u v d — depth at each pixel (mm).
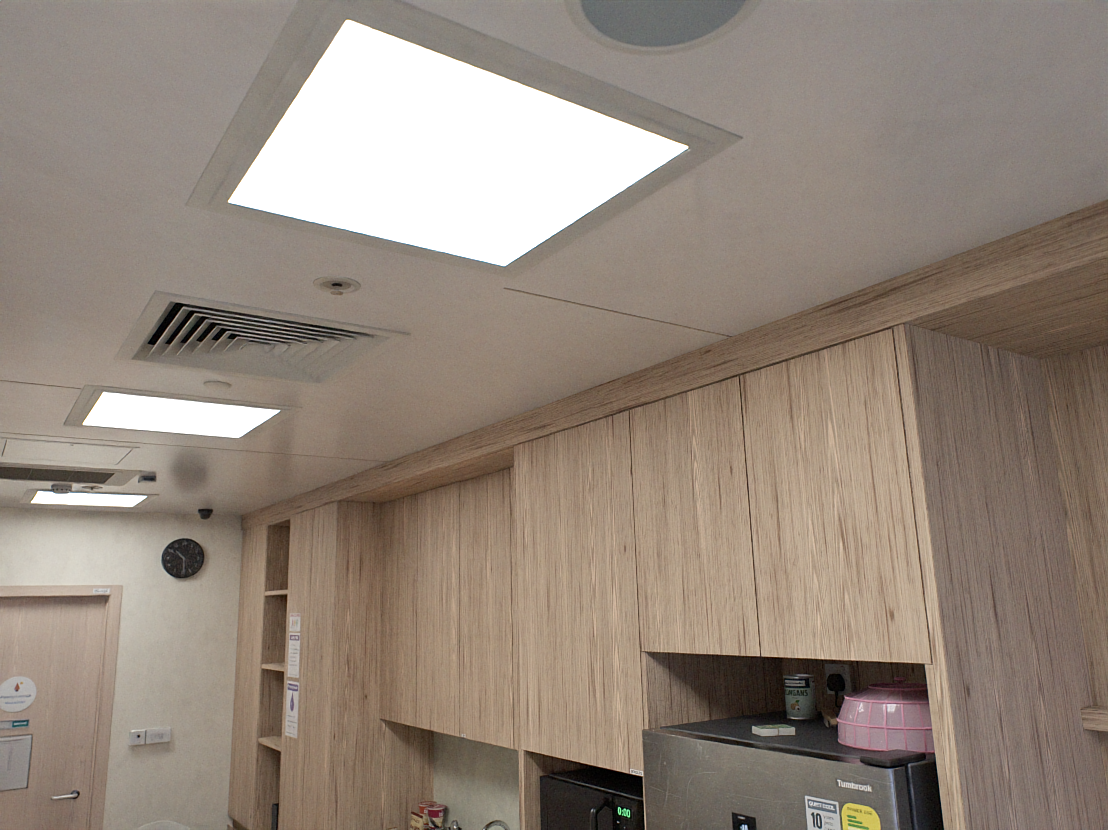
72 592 5433
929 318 1827
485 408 3012
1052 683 1906
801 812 1832
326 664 4484
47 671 5349
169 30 1022
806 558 2006
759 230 1618
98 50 1054
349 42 1045
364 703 4452
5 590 5236
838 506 1947
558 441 2910
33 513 5407
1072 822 1842
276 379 2543
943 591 1741
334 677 4391
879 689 1961
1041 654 1904
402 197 1442
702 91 1172
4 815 5088
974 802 1662
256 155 1291
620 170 1371
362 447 3674
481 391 2773
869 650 1843
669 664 2483
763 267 1799
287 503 5274
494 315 2052
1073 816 1849
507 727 3453
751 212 1542
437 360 2413
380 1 978
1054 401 2133
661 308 2034
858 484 1909
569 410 2853
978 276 1713
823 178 1424
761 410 2168
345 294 1890
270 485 4703
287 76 1105
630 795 2515
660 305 2013
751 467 2176
